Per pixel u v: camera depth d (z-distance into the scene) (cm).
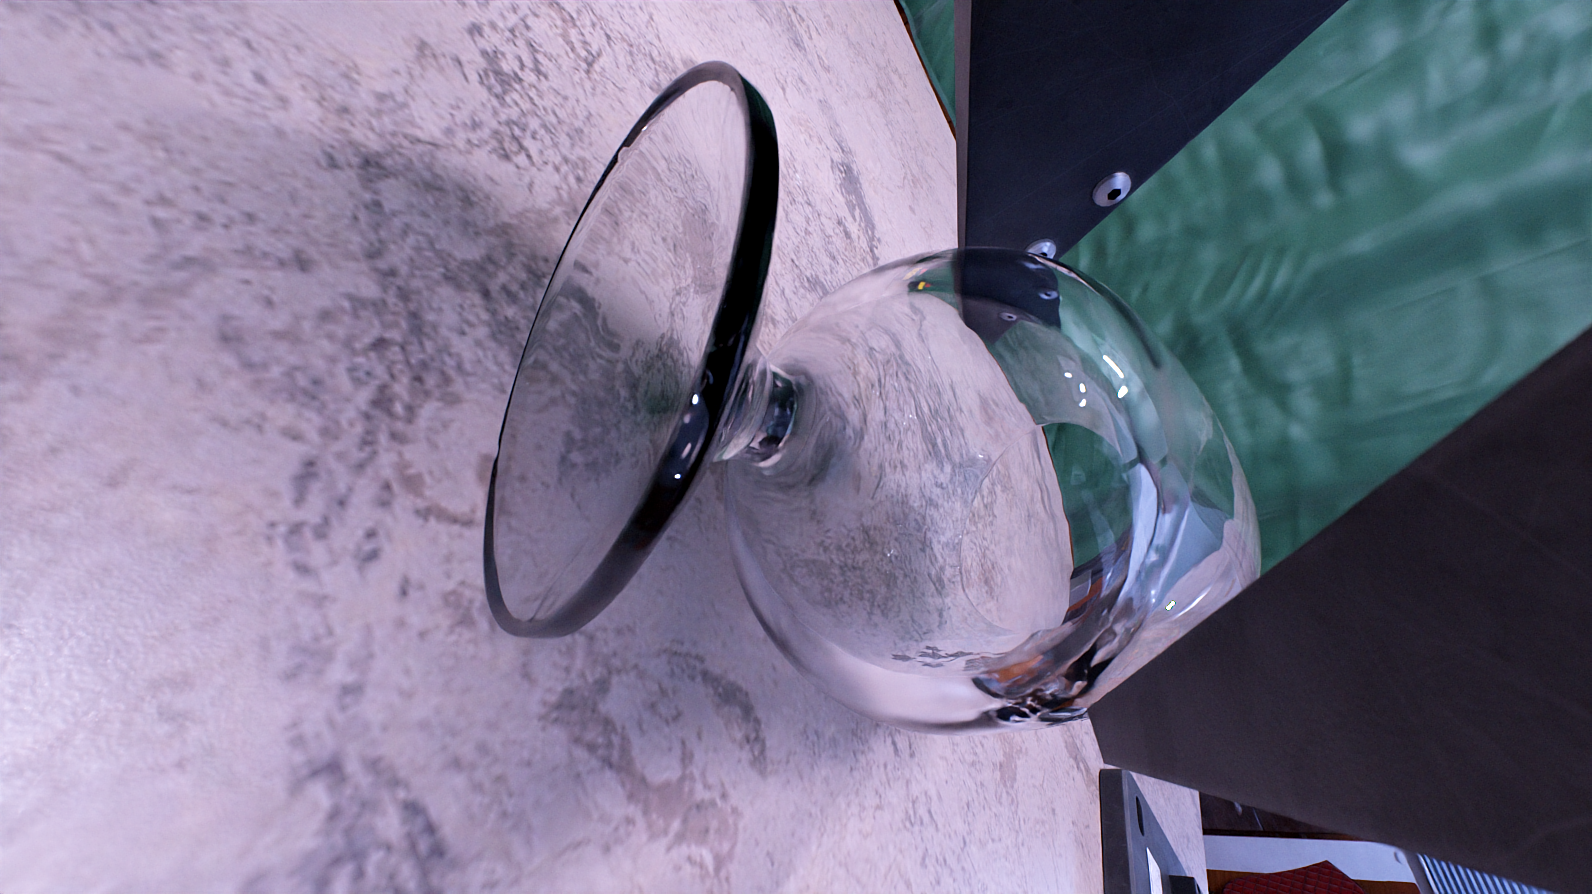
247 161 7.6
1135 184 9.9
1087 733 25.1
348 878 6.0
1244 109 44.6
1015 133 9.1
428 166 9.6
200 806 5.4
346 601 6.8
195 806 5.4
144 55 7.1
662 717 9.4
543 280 10.7
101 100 6.6
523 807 7.4
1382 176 41.5
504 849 7.1
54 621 5.1
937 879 13.5
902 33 52.1
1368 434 43.2
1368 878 282.8
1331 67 41.8
